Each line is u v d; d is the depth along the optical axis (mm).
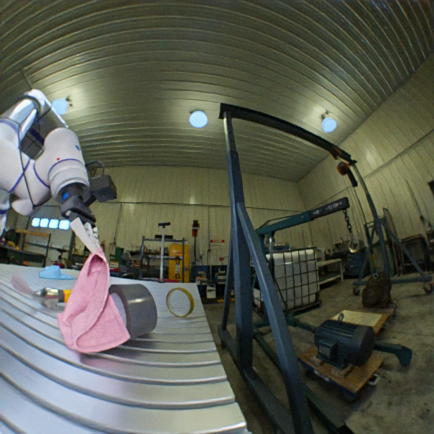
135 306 177
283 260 2103
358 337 382
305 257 2127
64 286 340
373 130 2346
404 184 1739
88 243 188
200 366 131
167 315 324
